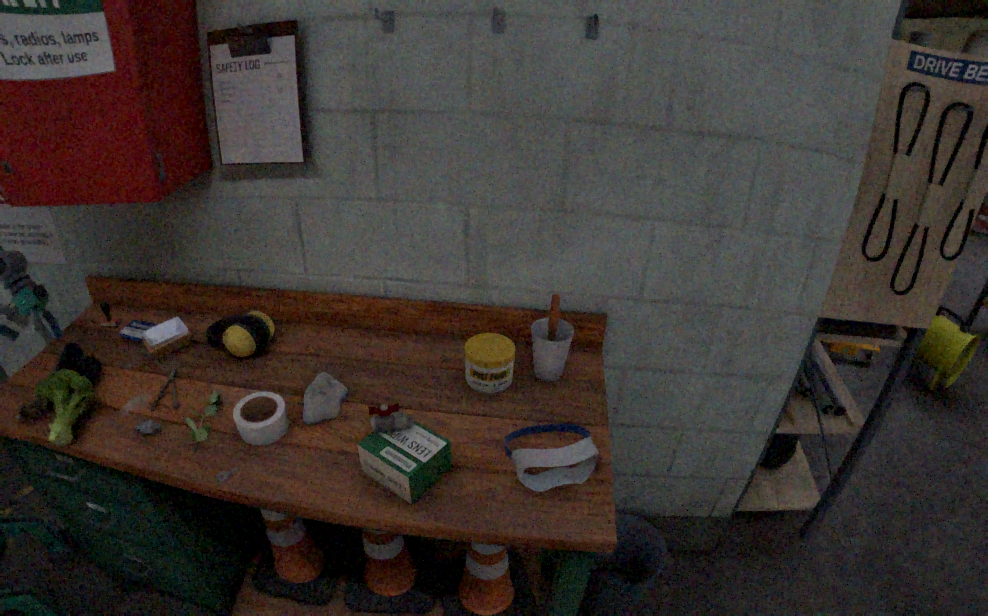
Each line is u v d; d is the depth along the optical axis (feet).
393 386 3.858
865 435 4.903
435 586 4.995
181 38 3.033
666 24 3.022
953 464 6.751
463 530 2.863
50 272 4.546
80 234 4.249
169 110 3.110
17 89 2.760
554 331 3.821
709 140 3.409
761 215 3.653
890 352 9.487
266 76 3.298
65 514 3.899
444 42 3.226
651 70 3.202
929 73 2.921
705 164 3.505
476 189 3.774
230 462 3.127
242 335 3.889
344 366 4.022
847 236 3.724
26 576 4.693
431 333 4.406
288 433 3.393
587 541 2.825
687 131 3.396
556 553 5.585
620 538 5.367
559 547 2.875
